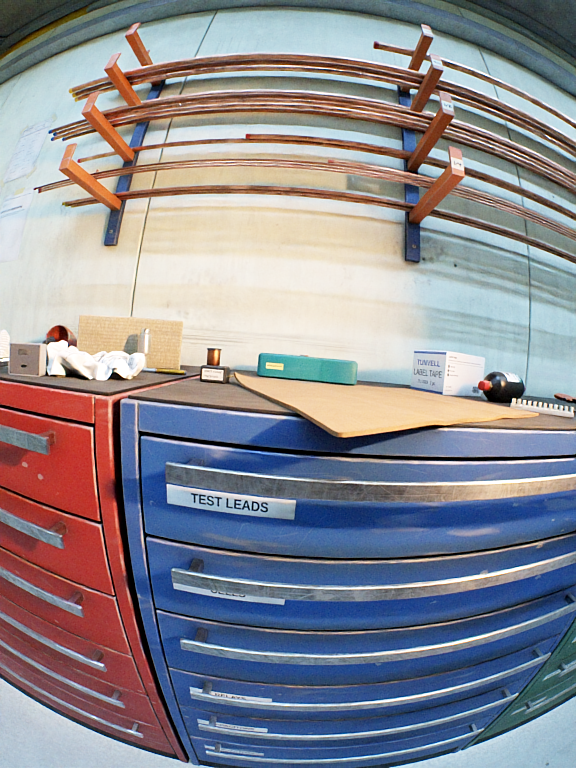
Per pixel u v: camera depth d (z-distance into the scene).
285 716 0.303
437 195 0.599
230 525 0.277
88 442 0.274
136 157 0.778
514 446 0.268
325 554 0.278
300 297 0.817
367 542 0.276
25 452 0.277
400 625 0.285
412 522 0.274
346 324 0.820
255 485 0.242
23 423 0.274
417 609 0.283
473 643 0.256
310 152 0.784
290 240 0.806
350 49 0.741
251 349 0.828
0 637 0.314
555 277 0.795
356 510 0.274
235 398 0.322
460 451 0.269
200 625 0.288
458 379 0.583
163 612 0.289
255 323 0.823
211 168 0.792
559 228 0.597
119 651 0.302
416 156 0.686
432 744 0.288
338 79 0.757
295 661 0.258
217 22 0.730
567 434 0.266
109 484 0.276
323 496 0.242
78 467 0.276
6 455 0.278
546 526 0.274
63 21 0.693
